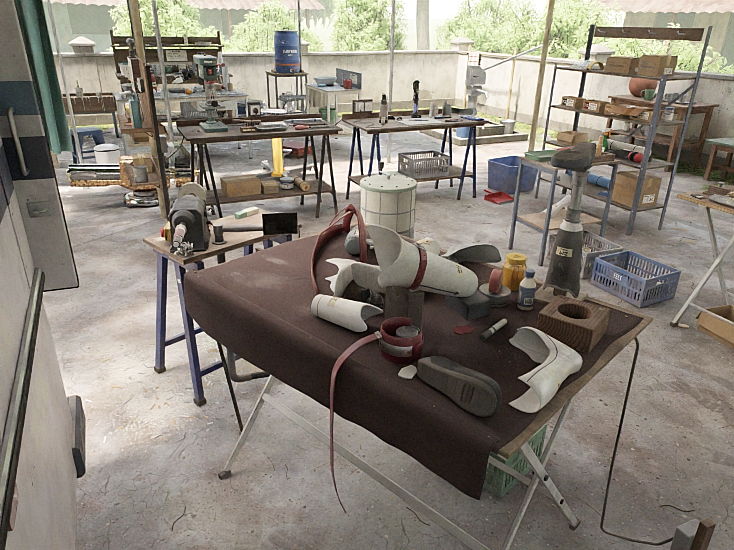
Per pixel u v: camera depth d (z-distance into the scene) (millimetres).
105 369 2940
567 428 2561
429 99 11530
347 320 1587
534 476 1617
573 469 2330
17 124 1503
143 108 4581
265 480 2250
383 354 1487
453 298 1718
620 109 4764
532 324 1664
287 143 7506
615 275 3747
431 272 1556
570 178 5696
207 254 2351
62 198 5613
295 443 2445
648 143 4523
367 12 12274
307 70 10301
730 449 2456
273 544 1982
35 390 1299
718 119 6848
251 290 1847
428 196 5845
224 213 5265
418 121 5315
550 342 1452
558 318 1543
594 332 1502
